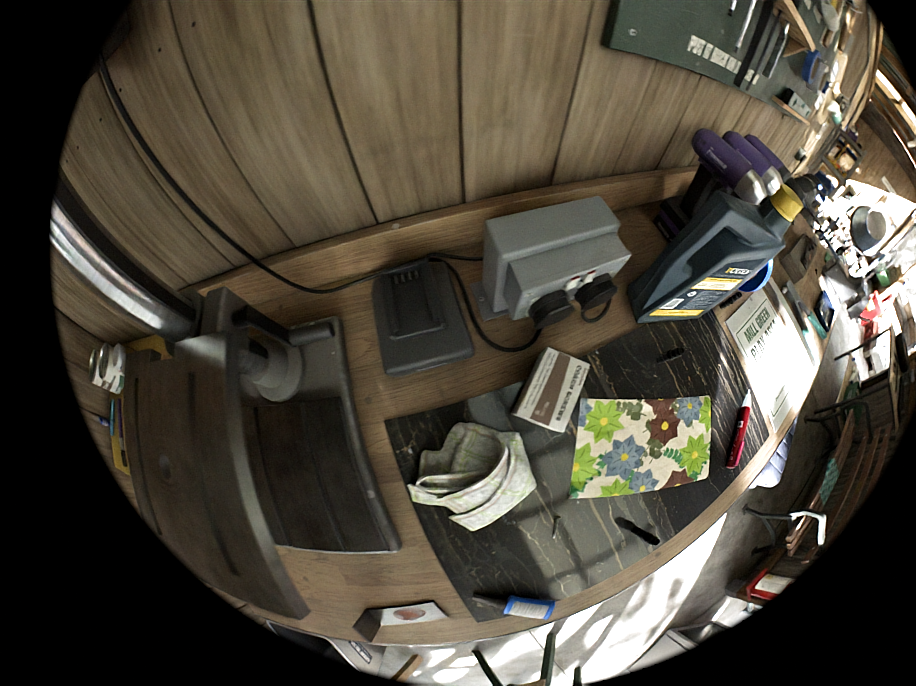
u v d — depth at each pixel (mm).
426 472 255
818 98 453
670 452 269
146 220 151
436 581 152
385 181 328
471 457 248
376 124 259
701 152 374
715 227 226
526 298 274
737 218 210
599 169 460
